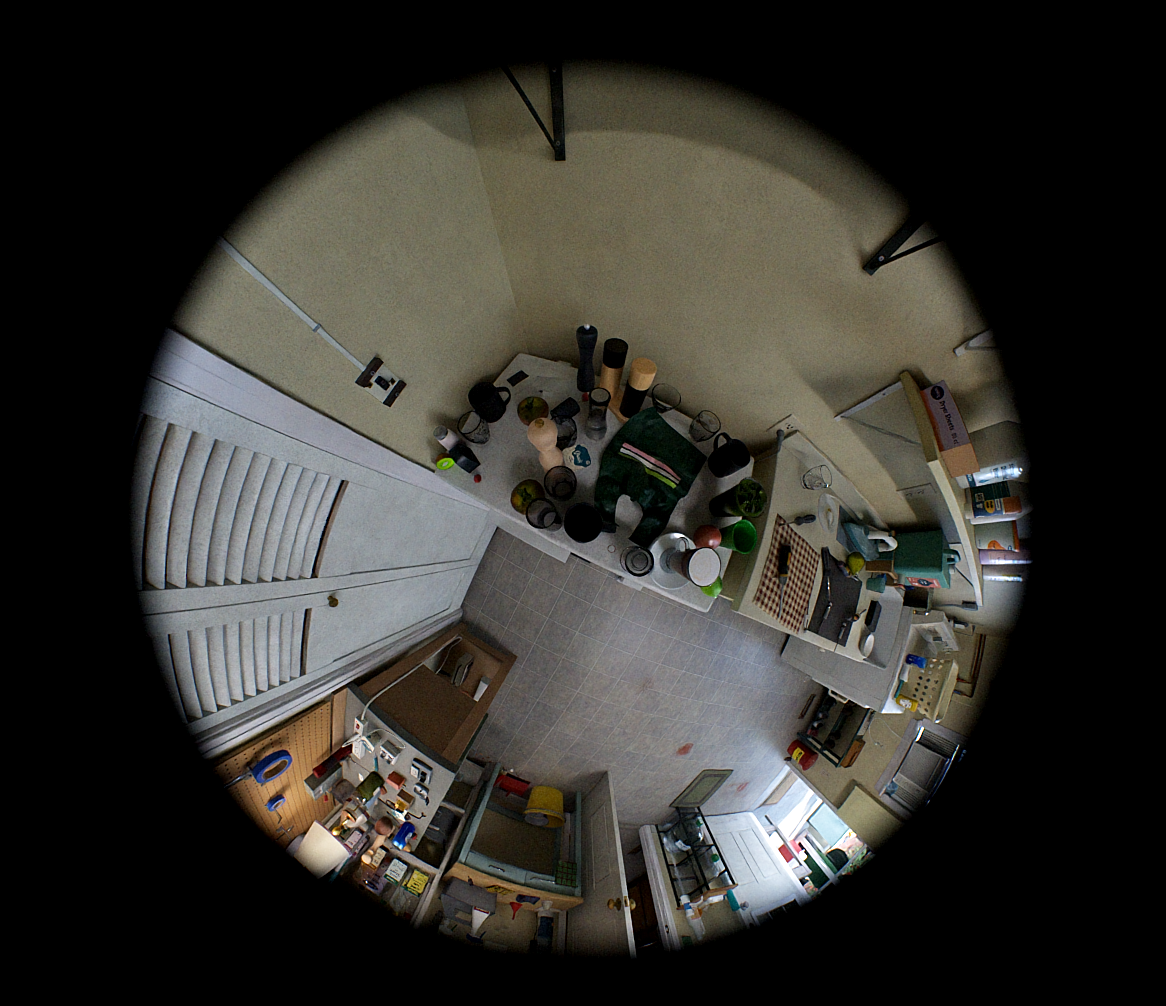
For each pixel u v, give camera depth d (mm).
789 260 134
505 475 533
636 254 260
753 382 407
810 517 434
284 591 203
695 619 1248
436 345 367
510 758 1035
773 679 1119
